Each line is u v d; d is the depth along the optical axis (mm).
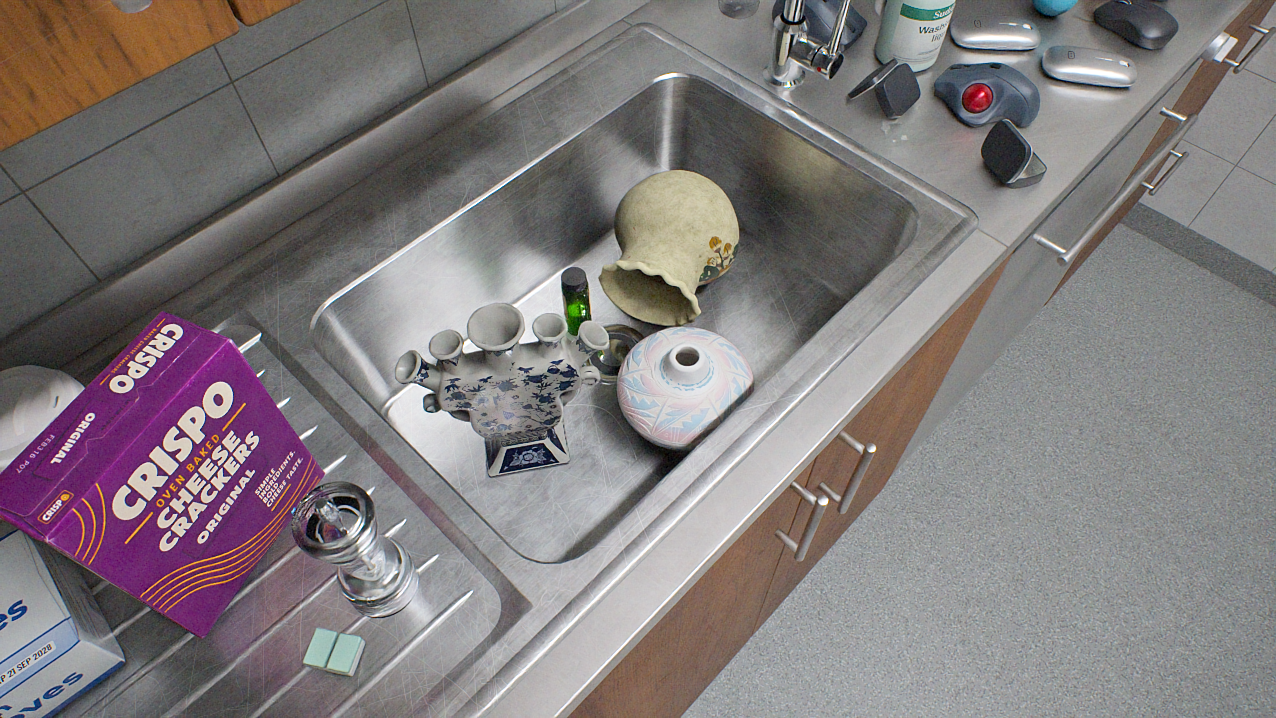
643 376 914
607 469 949
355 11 831
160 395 542
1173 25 1052
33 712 616
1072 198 1139
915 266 868
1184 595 1586
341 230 902
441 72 958
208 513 609
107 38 308
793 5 950
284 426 658
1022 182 925
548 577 688
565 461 948
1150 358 1885
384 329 932
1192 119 1262
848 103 1014
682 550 702
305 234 897
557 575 689
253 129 826
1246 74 1707
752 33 1092
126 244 799
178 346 563
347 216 913
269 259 878
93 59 308
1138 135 1262
